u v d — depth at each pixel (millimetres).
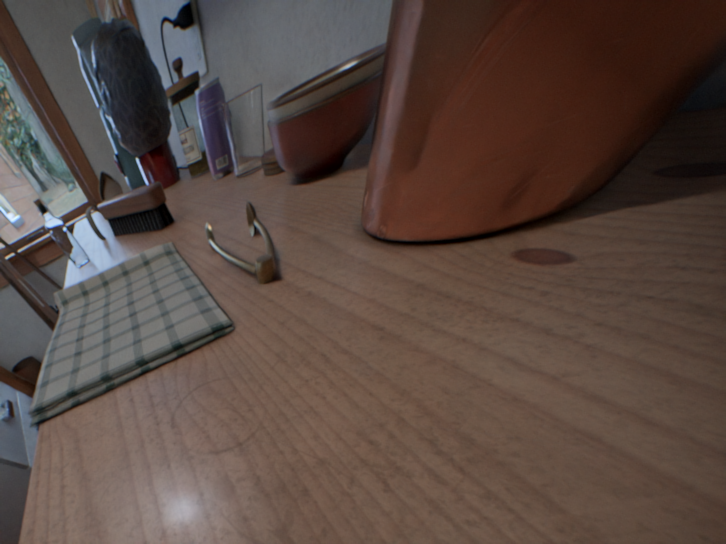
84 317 273
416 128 125
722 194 112
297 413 117
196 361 168
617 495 68
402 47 115
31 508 137
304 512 91
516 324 107
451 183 130
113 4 767
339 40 302
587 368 88
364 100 244
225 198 407
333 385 120
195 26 505
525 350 99
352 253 183
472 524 74
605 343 91
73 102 1175
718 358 78
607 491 69
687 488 65
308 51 340
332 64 322
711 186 116
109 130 708
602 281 106
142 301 247
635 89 95
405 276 149
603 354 89
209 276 244
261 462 108
